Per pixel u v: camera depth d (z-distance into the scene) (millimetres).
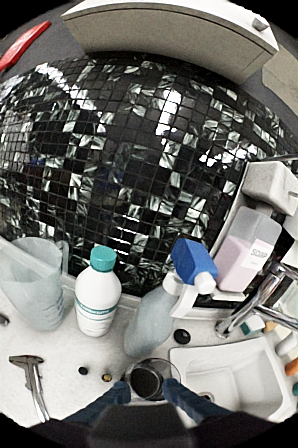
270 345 211
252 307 223
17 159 201
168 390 71
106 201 237
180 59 130
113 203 238
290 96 110
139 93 168
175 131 193
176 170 216
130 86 161
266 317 175
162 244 263
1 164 200
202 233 253
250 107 158
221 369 249
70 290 291
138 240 261
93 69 138
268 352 179
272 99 137
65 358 136
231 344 231
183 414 64
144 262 278
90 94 164
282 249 266
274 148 183
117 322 259
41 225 256
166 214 244
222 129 185
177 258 160
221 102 164
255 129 176
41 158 206
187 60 128
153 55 126
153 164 215
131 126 191
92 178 224
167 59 130
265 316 178
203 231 252
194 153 205
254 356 206
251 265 182
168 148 204
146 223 249
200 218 243
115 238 262
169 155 208
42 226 257
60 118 178
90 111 178
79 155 208
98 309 165
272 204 157
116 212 244
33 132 183
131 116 186
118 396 59
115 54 122
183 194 229
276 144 180
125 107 178
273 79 102
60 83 144
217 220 244
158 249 267
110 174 221
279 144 177
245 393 113
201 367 224
